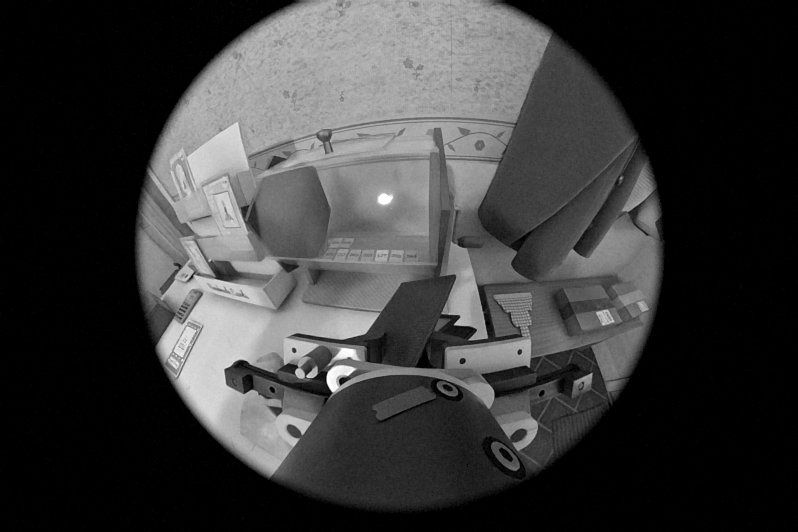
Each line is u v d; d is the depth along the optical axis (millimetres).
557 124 146
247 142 288
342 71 203
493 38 141
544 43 122
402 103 244
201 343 225
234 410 147
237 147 188
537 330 443
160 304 231
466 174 333
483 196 366
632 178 126
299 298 322
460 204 391
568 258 484
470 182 346
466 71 191
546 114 150
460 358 58
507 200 263
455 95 224
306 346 61
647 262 358
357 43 168
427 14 130
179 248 796
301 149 313
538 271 281
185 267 412
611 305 363
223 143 183
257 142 292
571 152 148
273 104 234
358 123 275
